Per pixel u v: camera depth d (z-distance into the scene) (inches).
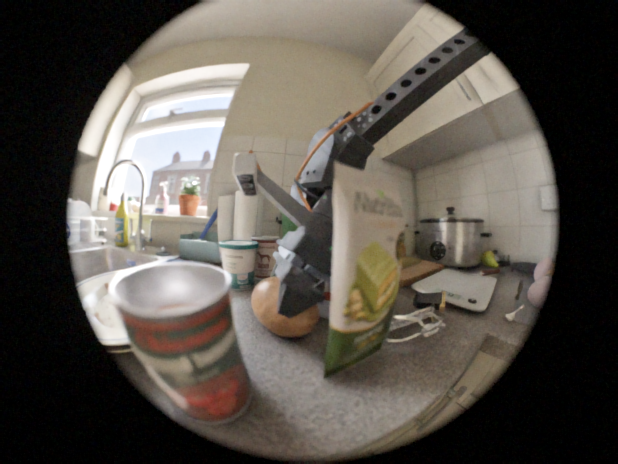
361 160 7.44
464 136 13.79
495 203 12.59
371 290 3.69
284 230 15.30
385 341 5.01
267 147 22.91
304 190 8.10
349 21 17.23
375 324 3.77
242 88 21.72
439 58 2.43
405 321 5.76
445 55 2.10
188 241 14.81
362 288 3.56
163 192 18.70
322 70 26.92
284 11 14.03
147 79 12.66
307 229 7.07
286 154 23.75
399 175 30.44
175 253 16.30
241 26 16.64
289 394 2.52
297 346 5.06
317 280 7.26
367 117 5.95
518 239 8.14
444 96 11.88
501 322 2.55
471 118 9.76
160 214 17.14
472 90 7.12
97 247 6.53
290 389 2.73
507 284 5.33
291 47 24.87
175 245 18.14
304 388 2.82
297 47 25.36
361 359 4.02
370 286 3.65
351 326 3.34
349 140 6.16
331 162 6.68
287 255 5.67
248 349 4.41
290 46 24.79
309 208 7.99
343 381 3.09
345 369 3.68
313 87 25.95
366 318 3.59
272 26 19.19
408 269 13.88
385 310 3.94
